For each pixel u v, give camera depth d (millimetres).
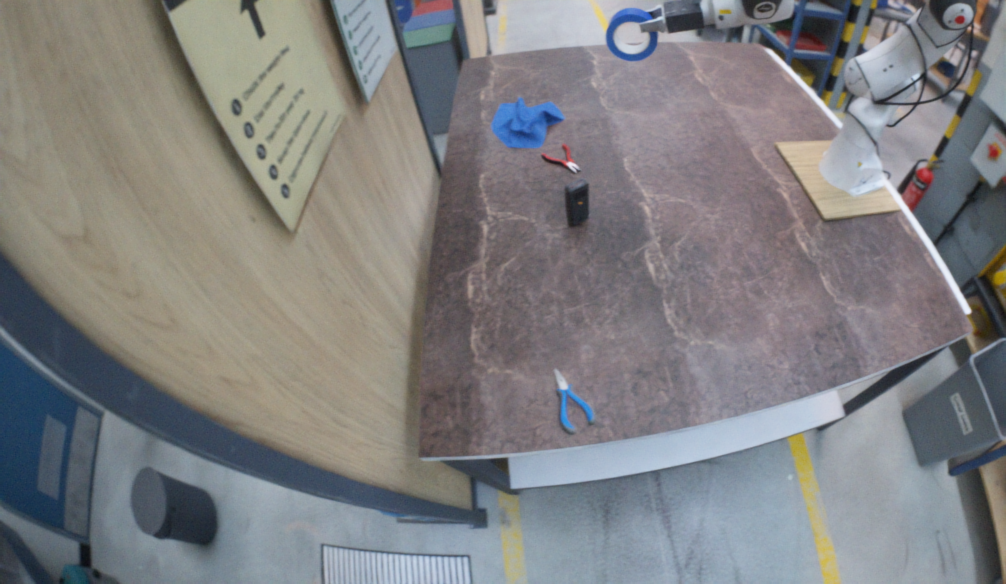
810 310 791
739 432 1225
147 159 243
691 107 1266
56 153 127
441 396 704
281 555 1057
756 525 1193
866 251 882
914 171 1865
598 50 1541
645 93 1321
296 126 506
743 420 1250
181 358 270
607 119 1225
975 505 1011
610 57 1498
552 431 664
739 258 884
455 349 766
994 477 918
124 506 938
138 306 223
